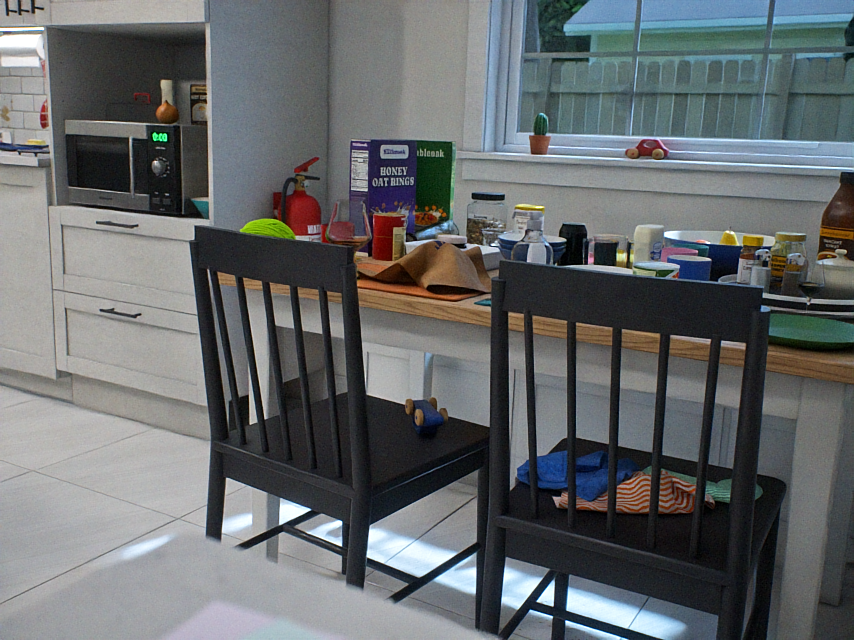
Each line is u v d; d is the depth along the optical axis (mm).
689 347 1415
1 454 2834
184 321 2886
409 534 2367
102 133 3007
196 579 325
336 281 1423
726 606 1285
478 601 1906
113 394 3217
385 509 1579
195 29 2860
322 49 3136
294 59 3013
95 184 3076
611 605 2054
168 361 2964
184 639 285
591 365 1563
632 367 1526
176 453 2884
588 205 2768
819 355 1350
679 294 1198
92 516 2413
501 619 1976
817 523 1410
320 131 3186
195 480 2673
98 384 3250
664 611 2041
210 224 2777
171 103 3012
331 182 3254
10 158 3150
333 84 3182
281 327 1967
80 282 3114
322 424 1838
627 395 2366
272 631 288
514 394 2544
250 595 315
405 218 2153
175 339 2931
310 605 310
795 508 1422
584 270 1254
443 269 1741
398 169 2242
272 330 1548
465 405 2635
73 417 3197
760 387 1188
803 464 1404
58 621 296
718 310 1183
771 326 1526
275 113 2965
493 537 1444
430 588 2095
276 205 3007
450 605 2025
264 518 2030
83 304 3124
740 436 1217
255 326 1944
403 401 2747
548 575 1752
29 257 3245
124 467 2756
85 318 3142
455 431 1826
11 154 3248
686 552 1336
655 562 1324
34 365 3316
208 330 1661
